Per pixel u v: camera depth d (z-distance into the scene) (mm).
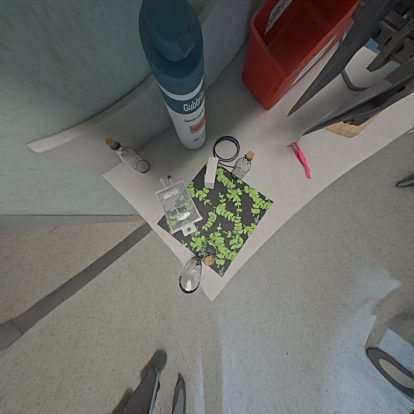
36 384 1071
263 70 327
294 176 340
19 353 1094
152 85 276
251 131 361
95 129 264
